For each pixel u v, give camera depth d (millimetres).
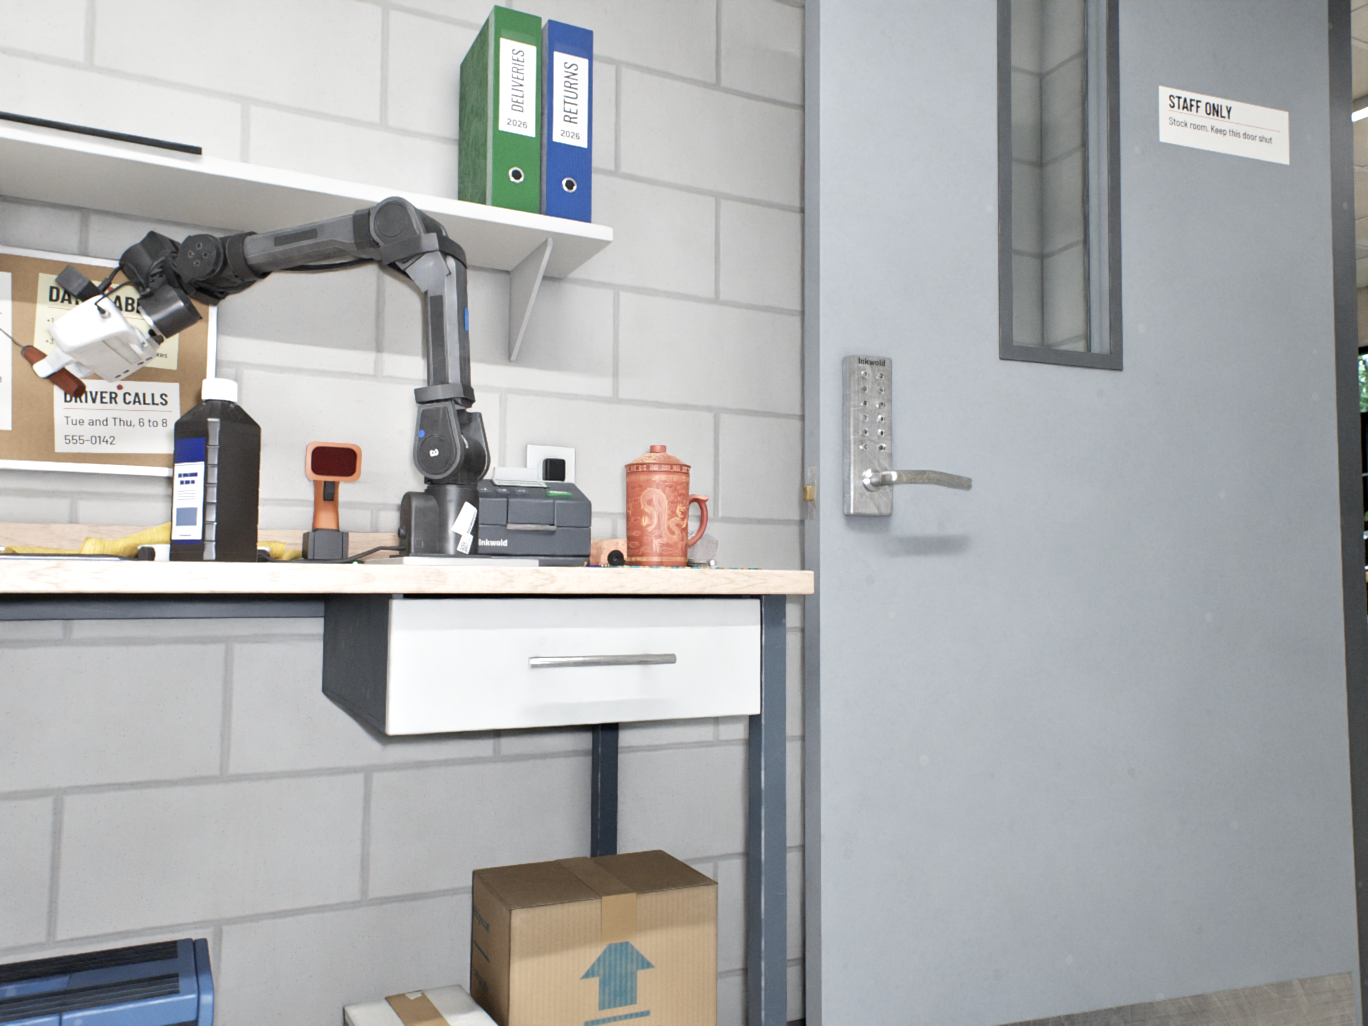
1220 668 1588
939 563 1428
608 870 1497
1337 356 1771
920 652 1409
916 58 1461
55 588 920
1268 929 1589
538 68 1562
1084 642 1504
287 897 1548
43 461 1426
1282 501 1652
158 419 1489
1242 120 1667
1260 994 1574
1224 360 1627
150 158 1318
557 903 1346
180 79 1545
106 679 1461
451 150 1719
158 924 1473
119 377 1430
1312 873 1626
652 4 1899
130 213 1497
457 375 1247
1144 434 1564
